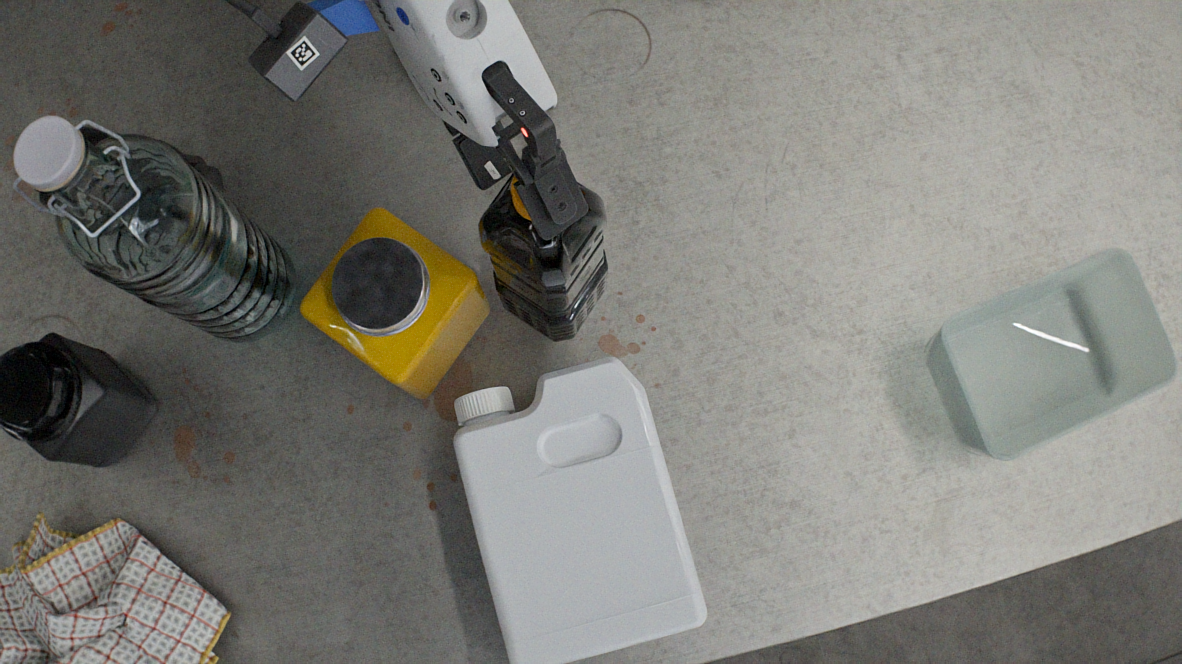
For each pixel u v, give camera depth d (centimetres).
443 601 72.5
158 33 83.7
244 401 76.1
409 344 65.7
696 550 73.1
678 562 64.9
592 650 63.6
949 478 74.0
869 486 74.0
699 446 74.9
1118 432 74.5
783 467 74.4
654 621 64.0
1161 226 78.5
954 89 81.4
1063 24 82.9
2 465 75.0
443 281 66.6
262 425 75.6
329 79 82.3
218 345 77.1
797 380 75.9
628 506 65.8
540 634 63.9
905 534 73.1
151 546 72.0
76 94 82.6
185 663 69.1
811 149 80.2
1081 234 78.4
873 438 74.8
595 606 64.3
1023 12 83.2
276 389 76.3
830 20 83.0
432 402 75.9
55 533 73.3
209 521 73.9
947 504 73.6
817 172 79.8
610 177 79.9
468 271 67.1
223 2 84.3
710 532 73.4
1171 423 74.6
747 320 77.1
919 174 79.7
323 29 43.8
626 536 65.3
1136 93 81.3
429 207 79.5
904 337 76.6
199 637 69.9
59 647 67.4
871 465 74.4
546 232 52.3
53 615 66.7
